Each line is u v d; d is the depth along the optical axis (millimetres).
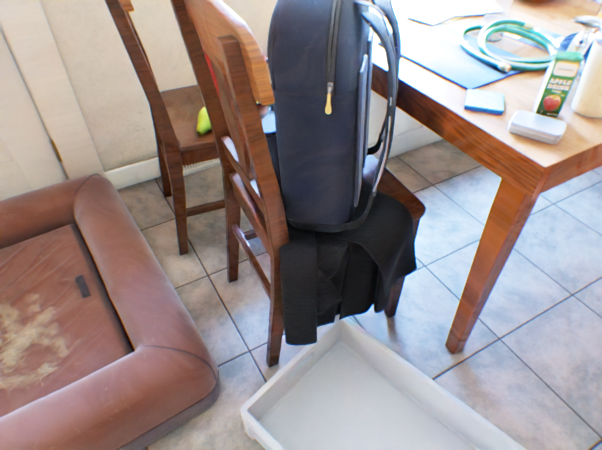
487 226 1042
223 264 1626
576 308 1490
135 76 1709
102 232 1447
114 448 1078
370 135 1922
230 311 1476
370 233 1071
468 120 911
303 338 1131
